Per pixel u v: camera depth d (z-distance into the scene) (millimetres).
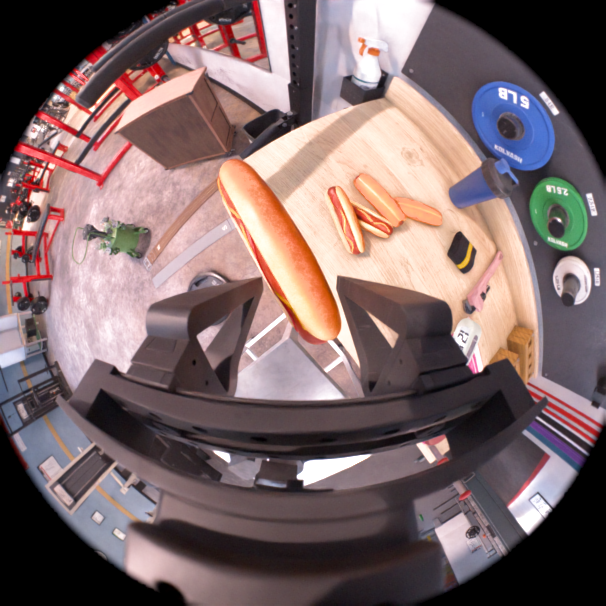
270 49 367
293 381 412
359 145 370
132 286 1319
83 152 617
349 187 385
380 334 90
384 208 357
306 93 518
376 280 408
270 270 114
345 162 377
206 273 1224
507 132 109
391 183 381
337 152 374
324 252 403
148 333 51
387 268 404
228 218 1254
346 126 363
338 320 111
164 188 1222
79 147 1020
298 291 101
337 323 110
